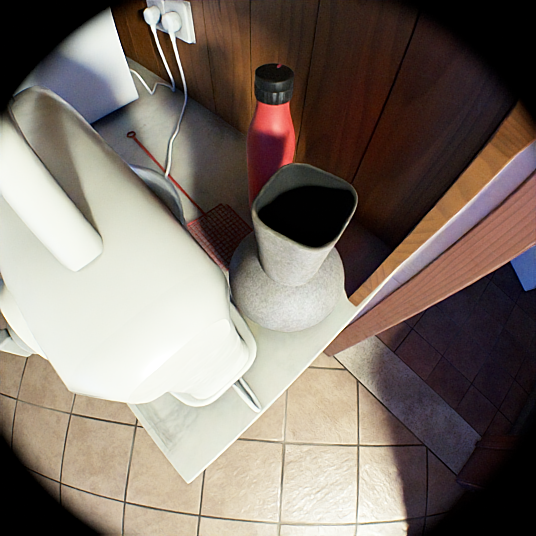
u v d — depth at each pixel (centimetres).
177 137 59.7
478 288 144.6
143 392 12.9
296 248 23.0
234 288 35.3
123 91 60.0
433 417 116.7
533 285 137.1
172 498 101.4
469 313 138.3
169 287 11.4
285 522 99.1
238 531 97.0
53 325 10.6
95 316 10.7
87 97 54.9
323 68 34.9
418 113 29.8
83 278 11.2
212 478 105.5
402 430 114.6
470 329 134.6
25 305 11.0
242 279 34.2
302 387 121.9
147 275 11.5
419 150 32.9
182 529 96.2
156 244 12.3
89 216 12.3
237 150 58.3
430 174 33.9
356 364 126.6
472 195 19.5
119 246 11.9
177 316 11.8
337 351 111.5
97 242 11.6
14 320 11.3
